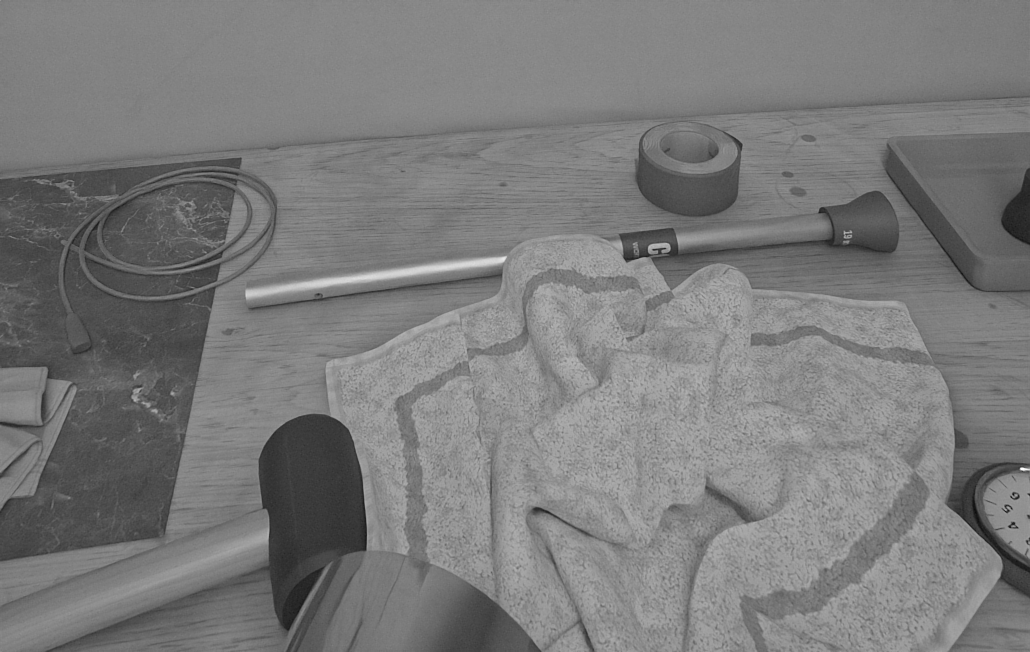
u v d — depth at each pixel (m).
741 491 0.561
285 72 0.922
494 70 0.936
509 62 0.933
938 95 0.976
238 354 0.719
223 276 0.789
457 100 0.947
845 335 0.701
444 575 0.443
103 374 0.710
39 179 0.912
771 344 0.702
